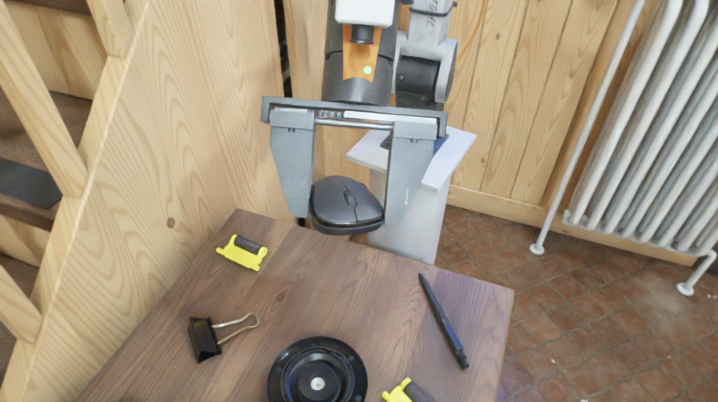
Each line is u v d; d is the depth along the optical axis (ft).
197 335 1.714
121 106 1.612
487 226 5.126
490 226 5.127
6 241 2.276
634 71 3.408
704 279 4.605
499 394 3.737
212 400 1.607
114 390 1.631
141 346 1.756
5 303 1.409
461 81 4.355
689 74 3.138
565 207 4.824
